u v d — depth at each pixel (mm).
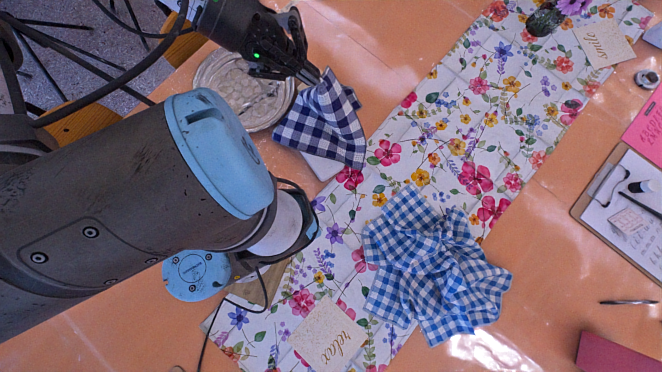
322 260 513
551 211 535
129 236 98
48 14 1479
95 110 591
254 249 285
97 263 100
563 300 504
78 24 1469
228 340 485
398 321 490
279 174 545
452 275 454
